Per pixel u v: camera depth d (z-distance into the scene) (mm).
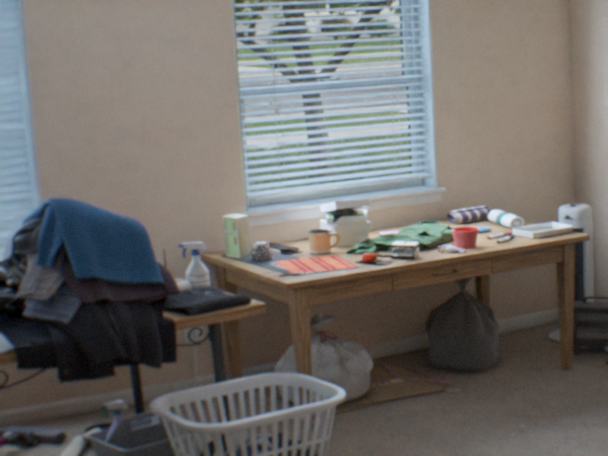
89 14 5130
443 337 5788
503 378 5710
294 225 5759
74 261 4315
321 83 5770
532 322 6551
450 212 6036
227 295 4660
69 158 5161
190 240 5495
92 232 4406
